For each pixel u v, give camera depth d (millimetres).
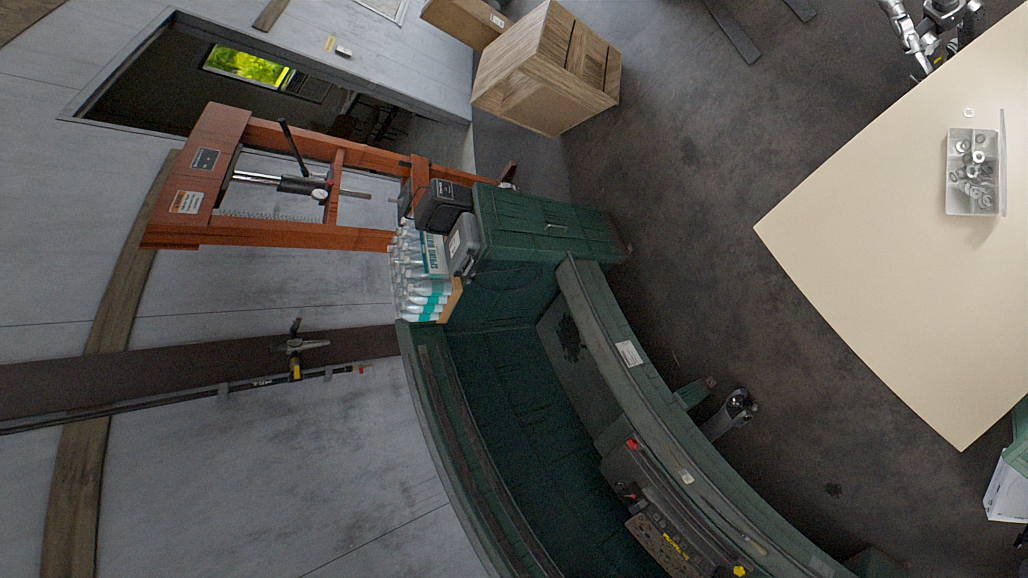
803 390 1369
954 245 823
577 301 988
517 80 1178
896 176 863
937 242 823
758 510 922
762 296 1484
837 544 1108
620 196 1556
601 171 1585
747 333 1426
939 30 1124
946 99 927
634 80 1763
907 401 710
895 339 752
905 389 718
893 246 815
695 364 1349
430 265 453
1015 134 910
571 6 1937
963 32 1278
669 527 670
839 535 1129
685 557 603
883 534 1150
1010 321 777
